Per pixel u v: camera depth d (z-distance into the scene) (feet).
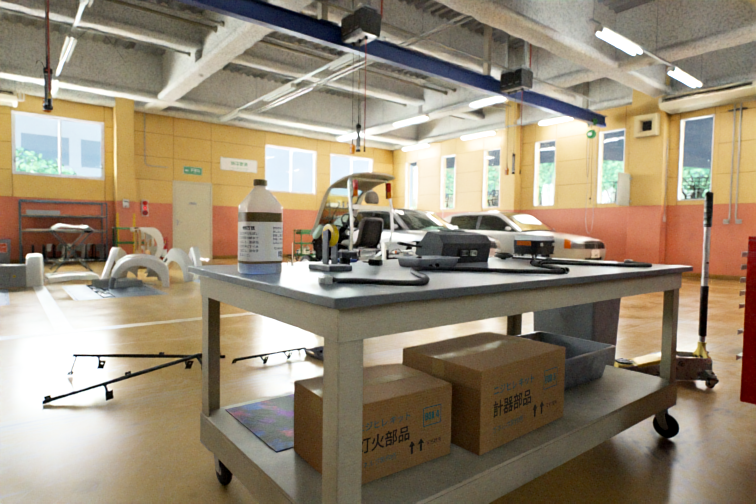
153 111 39.385
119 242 34.141
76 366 9.557
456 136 47.237
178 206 41.766
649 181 33.337
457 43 29.763
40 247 35.726
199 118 41.740
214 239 43.830
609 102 35.536
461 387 4.487
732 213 30.388
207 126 42.983
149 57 35.473
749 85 27.831
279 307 3.726
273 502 3.865
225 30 25.860
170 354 9.626
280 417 5.142
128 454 5.888
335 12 23.873
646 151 33.461
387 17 26.246
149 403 7.607
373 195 22.165
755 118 29.390
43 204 35.722
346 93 44.803
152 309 16.356
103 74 33.682
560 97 37.736
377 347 11.500
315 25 20.500
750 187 29.641
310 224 50.044
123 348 11.033
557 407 5.221
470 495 3.969
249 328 13.472
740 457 6.060
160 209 40.830
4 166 34.204
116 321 14.179
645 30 26.586
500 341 5.487
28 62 31.009
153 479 5.312
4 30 30.185
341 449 3.146
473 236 6.585
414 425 4.112
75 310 15.930
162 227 40.995
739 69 29.641
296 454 4.317
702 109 31.600
